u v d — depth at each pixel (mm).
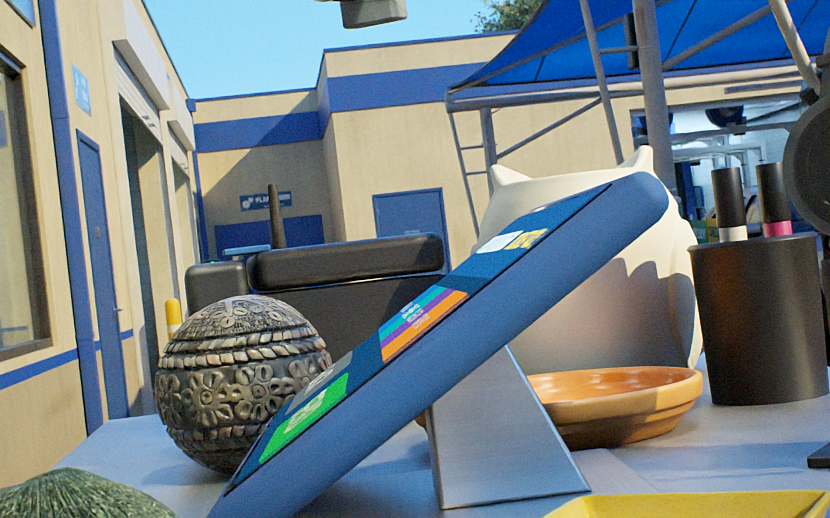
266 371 705
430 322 446
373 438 419
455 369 420
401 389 419
